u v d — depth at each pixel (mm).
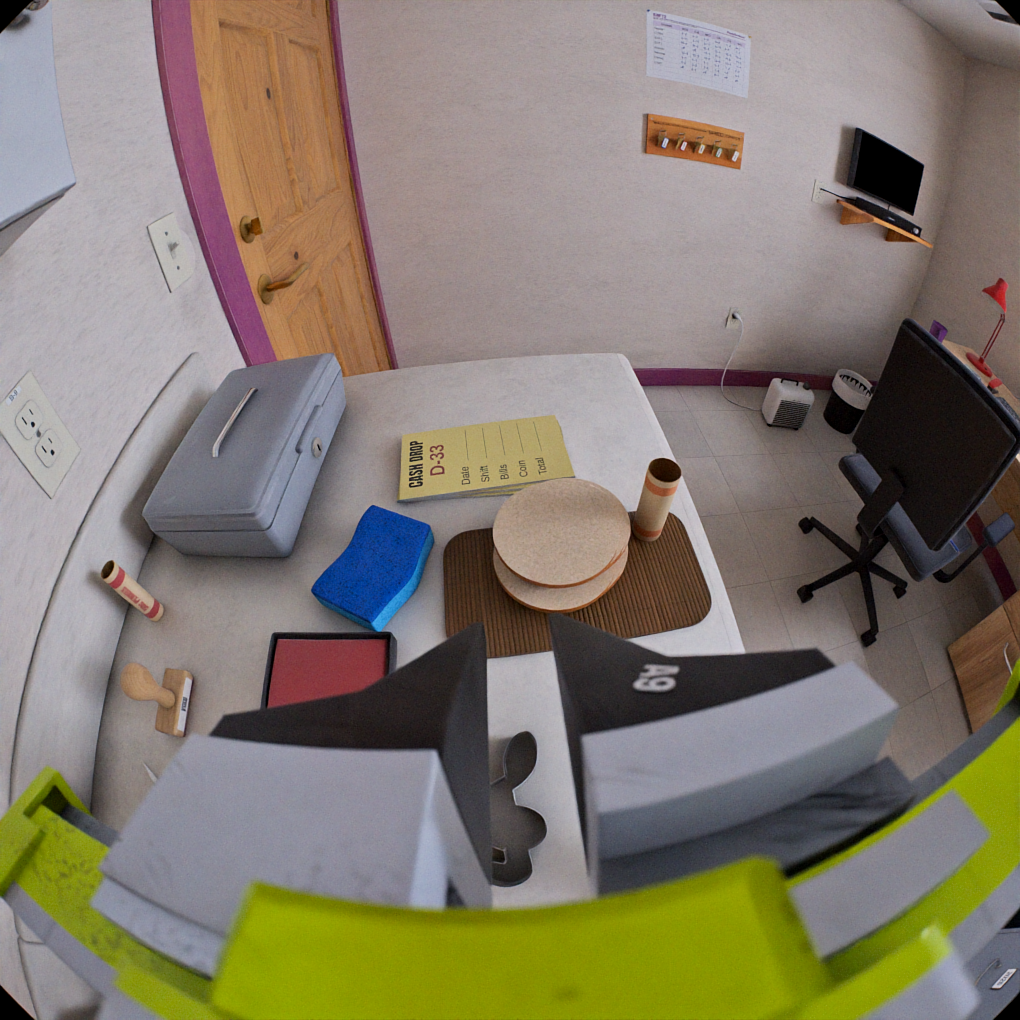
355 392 548
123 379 360
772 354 1903
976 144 574
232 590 362
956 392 562
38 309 202
